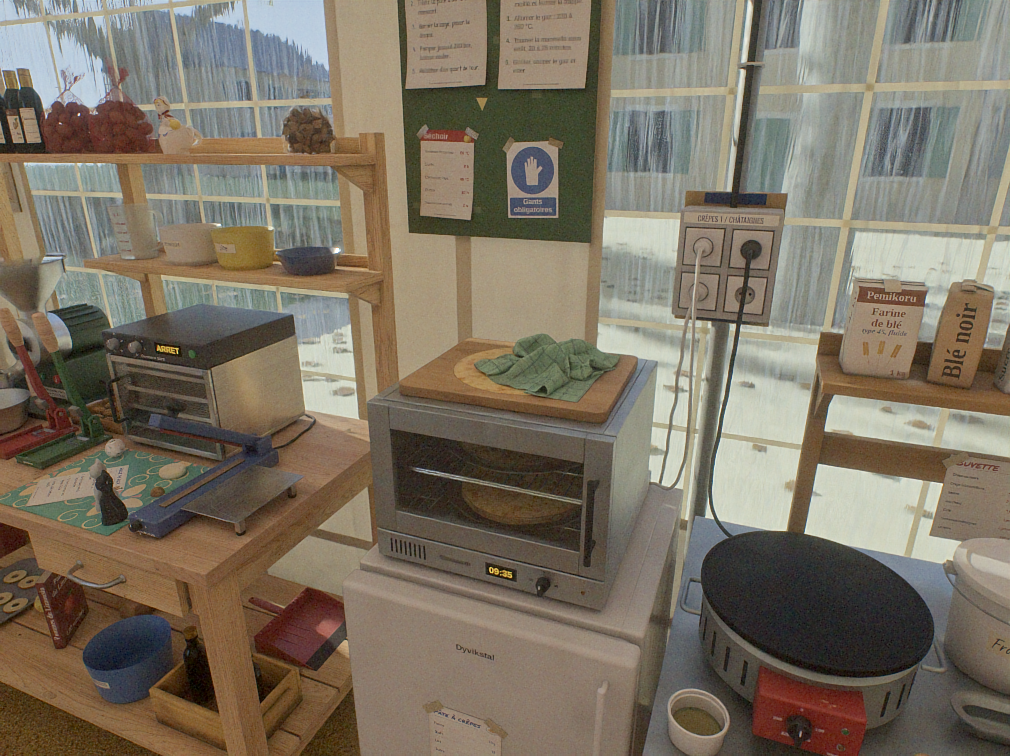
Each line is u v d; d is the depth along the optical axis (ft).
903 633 3.137
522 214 5.143
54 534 4.374
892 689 3.017
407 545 3.899
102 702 5.478
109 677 5.289
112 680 5.308
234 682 4.341
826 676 2.990
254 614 6.531
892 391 3.631
